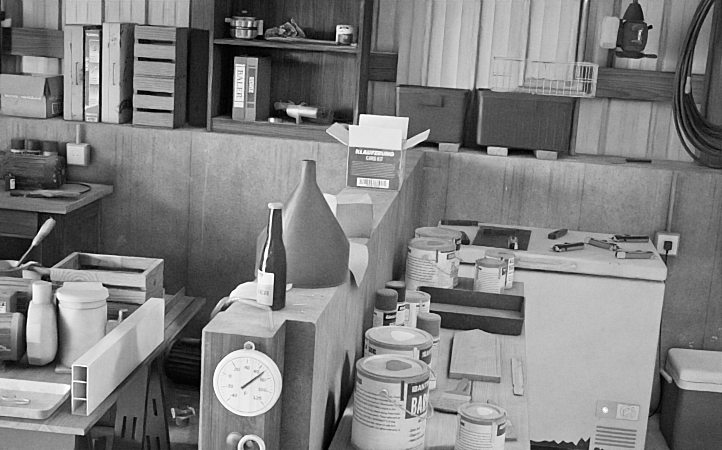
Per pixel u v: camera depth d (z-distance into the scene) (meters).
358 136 3.711
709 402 4.442
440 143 4.861
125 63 5.124
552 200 4.824
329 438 2.543
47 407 2.572
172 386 4.899
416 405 2.370
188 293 5.176
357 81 4.874
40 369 2.832
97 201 5.040
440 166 4.867
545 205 4.833
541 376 4.353
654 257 4.329
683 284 4.814
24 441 2.723
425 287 3.625
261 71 5.034
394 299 2.990
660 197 4.750
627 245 4.526
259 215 5.042
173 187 5.077
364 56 4.957
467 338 3.217
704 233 4.754
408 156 4.643
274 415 2.153
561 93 4.782
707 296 4.809
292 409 2.228
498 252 3.928
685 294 4.822
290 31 4.967
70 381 2.760
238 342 2.065
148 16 5.350
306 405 2.221
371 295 3.177
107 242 5.184
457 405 2.683
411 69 5.107
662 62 5.028
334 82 5.196
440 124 4.867
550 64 4.927
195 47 5.146
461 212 4.897
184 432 4.410
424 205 4.915
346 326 2.667
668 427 4.594
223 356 2.075
